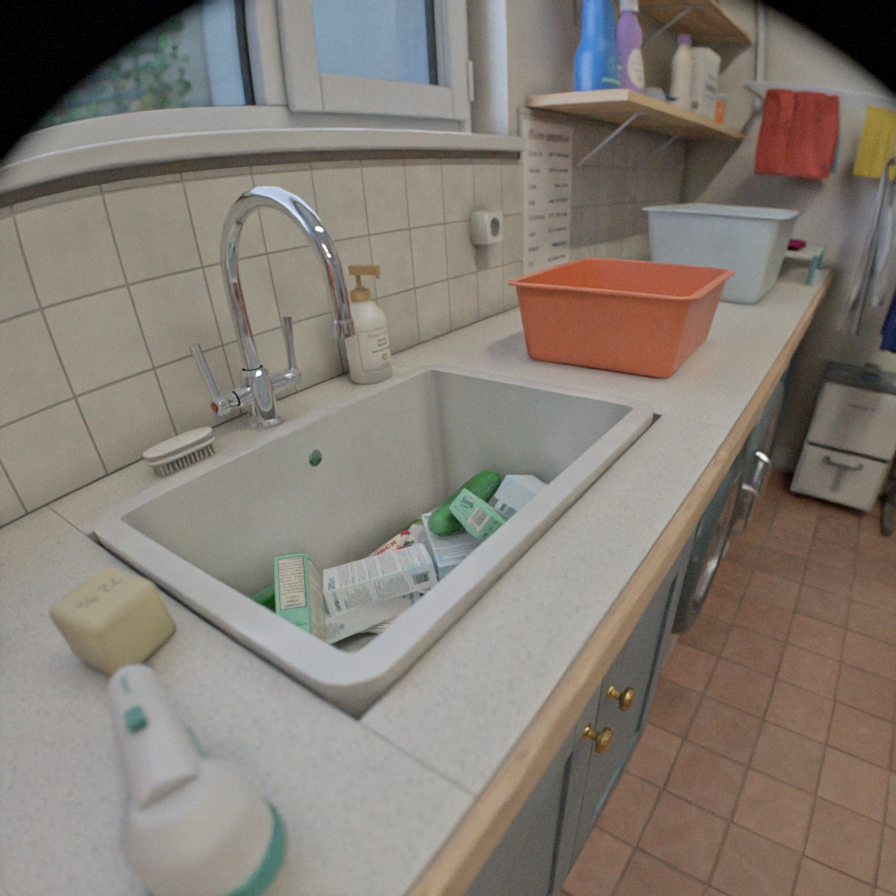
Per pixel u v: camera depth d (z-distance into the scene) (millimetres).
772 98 1501
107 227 559
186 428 732
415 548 787
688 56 1402
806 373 2180
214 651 400
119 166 529
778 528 2061
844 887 996
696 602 1337
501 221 1107
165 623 401
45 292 529
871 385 1832
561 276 1026
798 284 1608
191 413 731
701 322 914
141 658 384
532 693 359
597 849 1115
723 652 1556
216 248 679
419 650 388
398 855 274
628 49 1129
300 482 737
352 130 760
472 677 372
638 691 990
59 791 302
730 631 1624
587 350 891
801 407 2262
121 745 251
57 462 601
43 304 532
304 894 258
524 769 314
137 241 593
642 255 1931
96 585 381
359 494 842
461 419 910
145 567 466
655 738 1333
